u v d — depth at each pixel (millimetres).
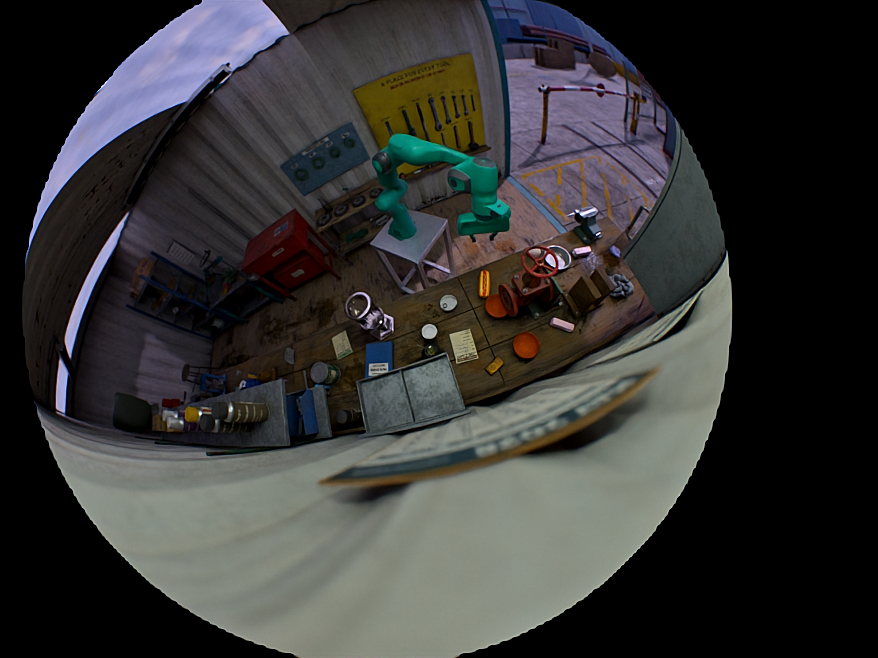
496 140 1820
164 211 1597
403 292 2160
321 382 1023
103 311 1596
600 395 119
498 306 921
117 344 1723
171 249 2034
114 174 483
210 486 137
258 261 2055
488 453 127
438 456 167
